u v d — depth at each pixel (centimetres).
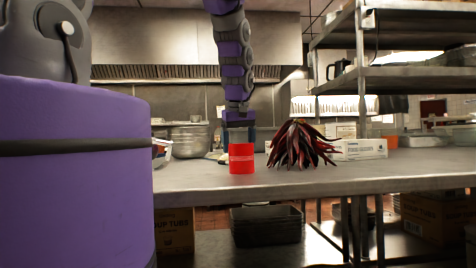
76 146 21.2
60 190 20.2
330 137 139.7
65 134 20.6
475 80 202.0
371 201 390.2
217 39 70.7
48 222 19.5
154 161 140.7
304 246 180.9
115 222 24.5
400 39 232.2
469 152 127.5
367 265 157.8
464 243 170.9
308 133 89.2
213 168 97.1
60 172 20.2
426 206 179.6
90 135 22.4
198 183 65.0
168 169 99.1
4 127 17.8
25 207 18.5
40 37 28.2
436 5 166.4
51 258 19.6
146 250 29.7
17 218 18.1
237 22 66.4
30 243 18.6
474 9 170.1
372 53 505.4
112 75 422.1
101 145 23.1
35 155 19.0
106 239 23.4
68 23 30.4
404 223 199.8
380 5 161.1
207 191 58.3
